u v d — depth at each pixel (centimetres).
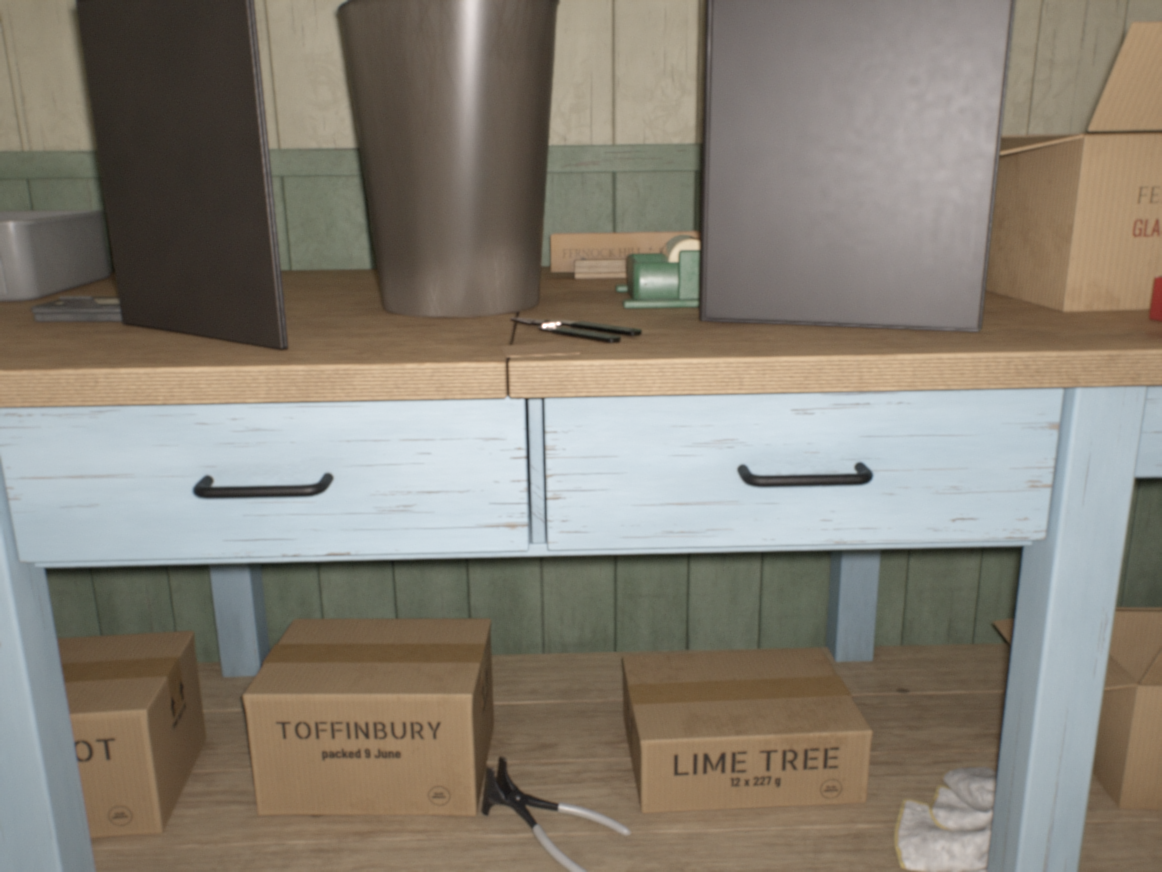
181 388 78.1
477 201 95.1
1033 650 90.5
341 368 78.0
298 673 121.0
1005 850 97.2
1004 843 97.4
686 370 78.7
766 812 120.3
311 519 85.1
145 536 85.1
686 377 78.9
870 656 155.4
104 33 88.3
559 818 119.7
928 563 160.3
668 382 79.0
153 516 84.6
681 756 118.5
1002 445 84.8
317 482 81.4
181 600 158.8
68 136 139.2
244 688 150.2
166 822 119.5
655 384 79.0
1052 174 99.0
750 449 84.3
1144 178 94.8
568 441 83.7
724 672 132.8
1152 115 92.3
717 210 92.1
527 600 160.4
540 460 86.7
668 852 113.7
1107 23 138.6
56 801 91.6
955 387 79.7
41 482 83.6
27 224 114.2
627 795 123.8
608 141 141.2
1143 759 118.4
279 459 83.5
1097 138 93.4
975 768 126.4
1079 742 91.2
